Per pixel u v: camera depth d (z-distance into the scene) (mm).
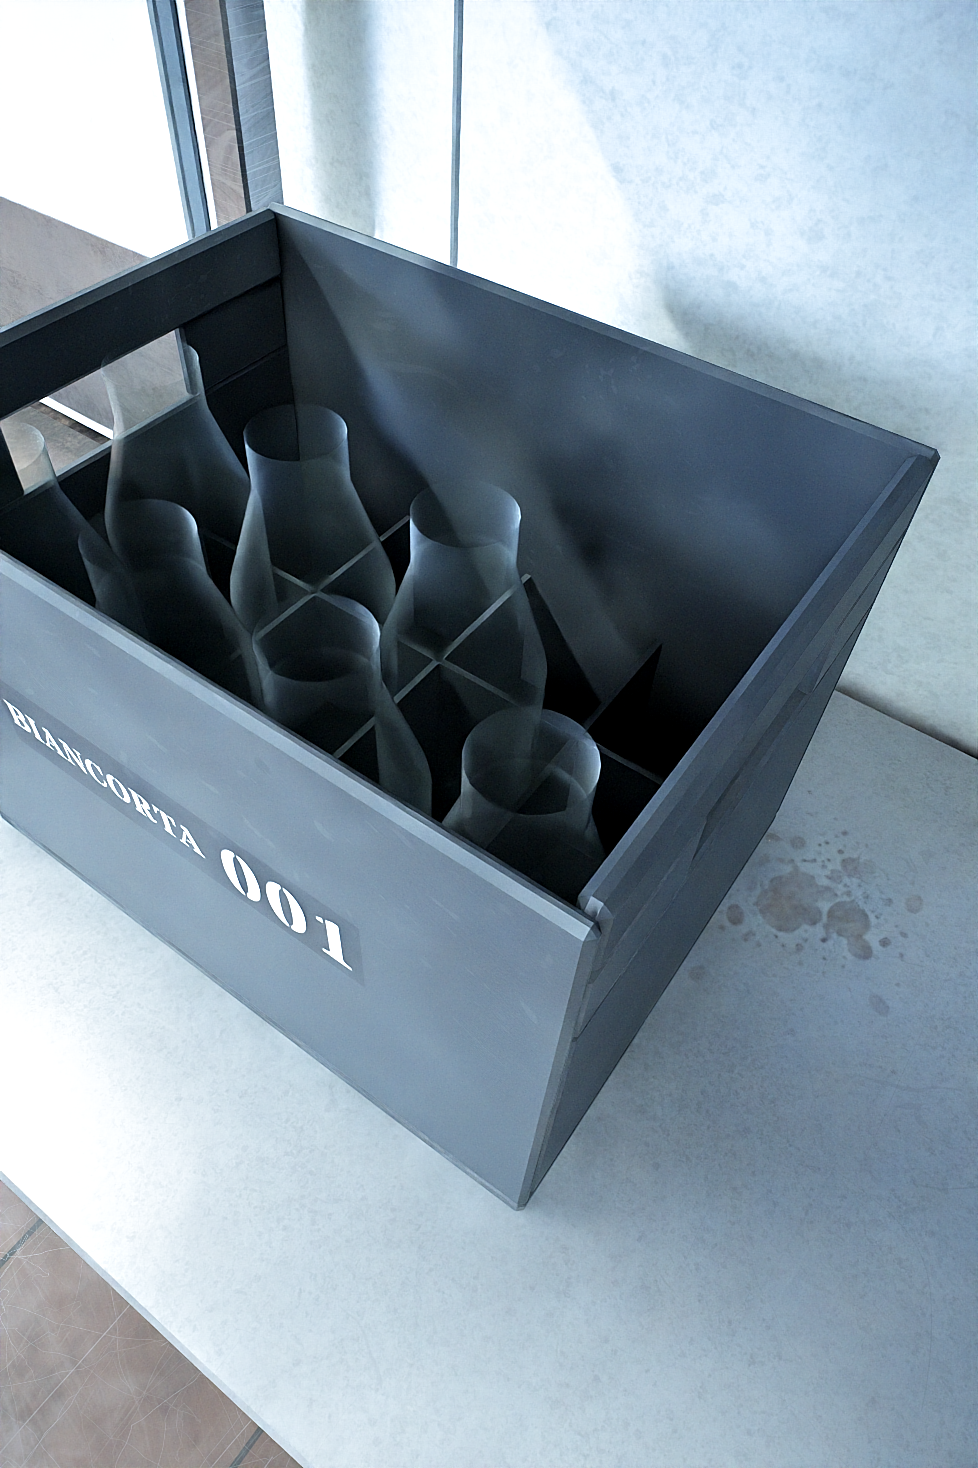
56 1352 611
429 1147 510
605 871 288
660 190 619
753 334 643
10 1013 546
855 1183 506
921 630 706
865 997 574
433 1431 431
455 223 728
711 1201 498
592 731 562
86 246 1000
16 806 580
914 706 751
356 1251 477
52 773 489
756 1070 543
